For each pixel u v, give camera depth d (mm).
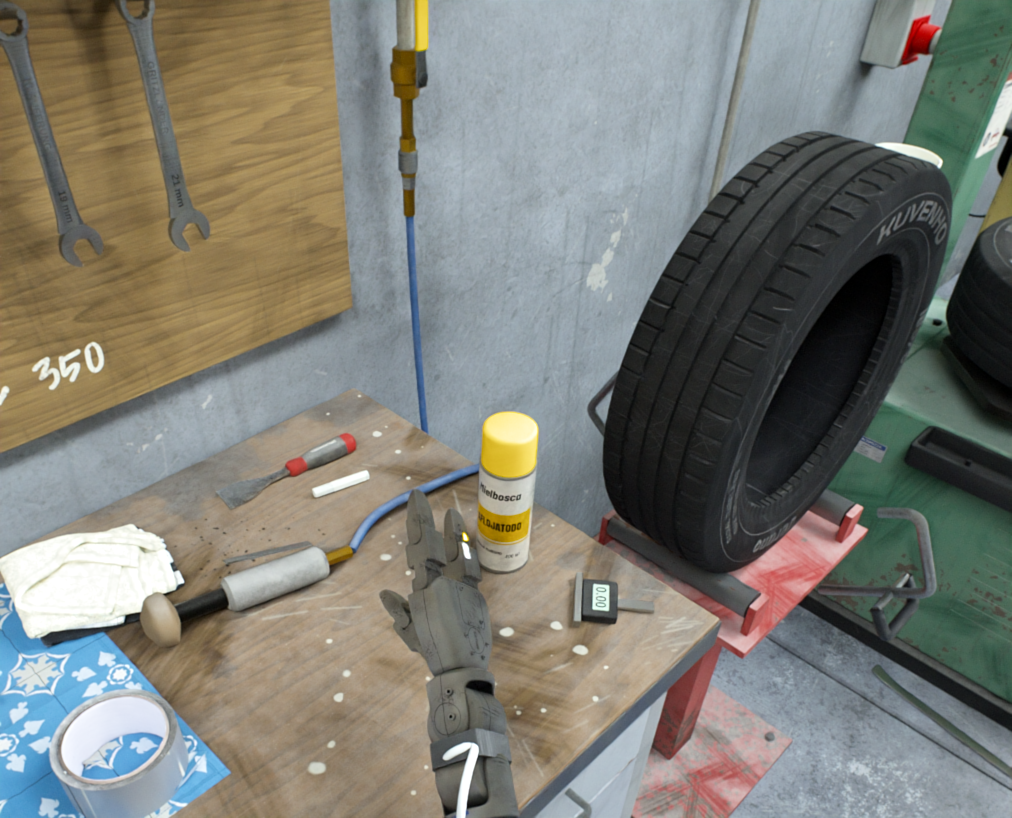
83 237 883
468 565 813
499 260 1471
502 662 961
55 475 1068
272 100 1003
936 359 1944
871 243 1012
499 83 1271
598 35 1371
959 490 1791
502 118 1311
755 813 1782
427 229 1314
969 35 1584
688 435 1040
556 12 1282
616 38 1405
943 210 1151
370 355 1361
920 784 1846
